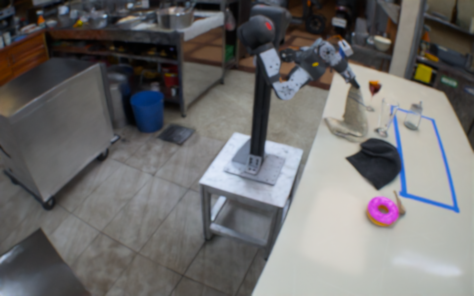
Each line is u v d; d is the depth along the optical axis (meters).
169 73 2.549
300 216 0.757
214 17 2.661
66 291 0.514
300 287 0.582
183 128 2.570
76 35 2.723
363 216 0.748
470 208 0.728
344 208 0.776
